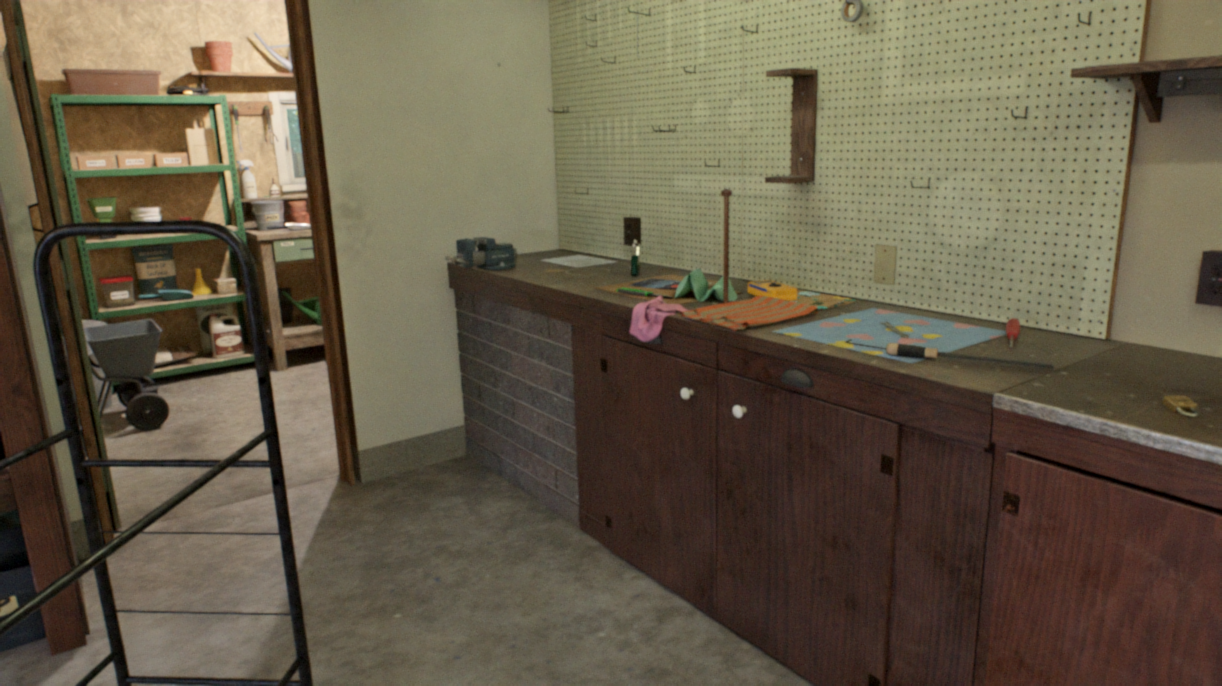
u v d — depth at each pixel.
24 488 2.210
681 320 2.279
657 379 2.422
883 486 1.806
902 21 2.206
